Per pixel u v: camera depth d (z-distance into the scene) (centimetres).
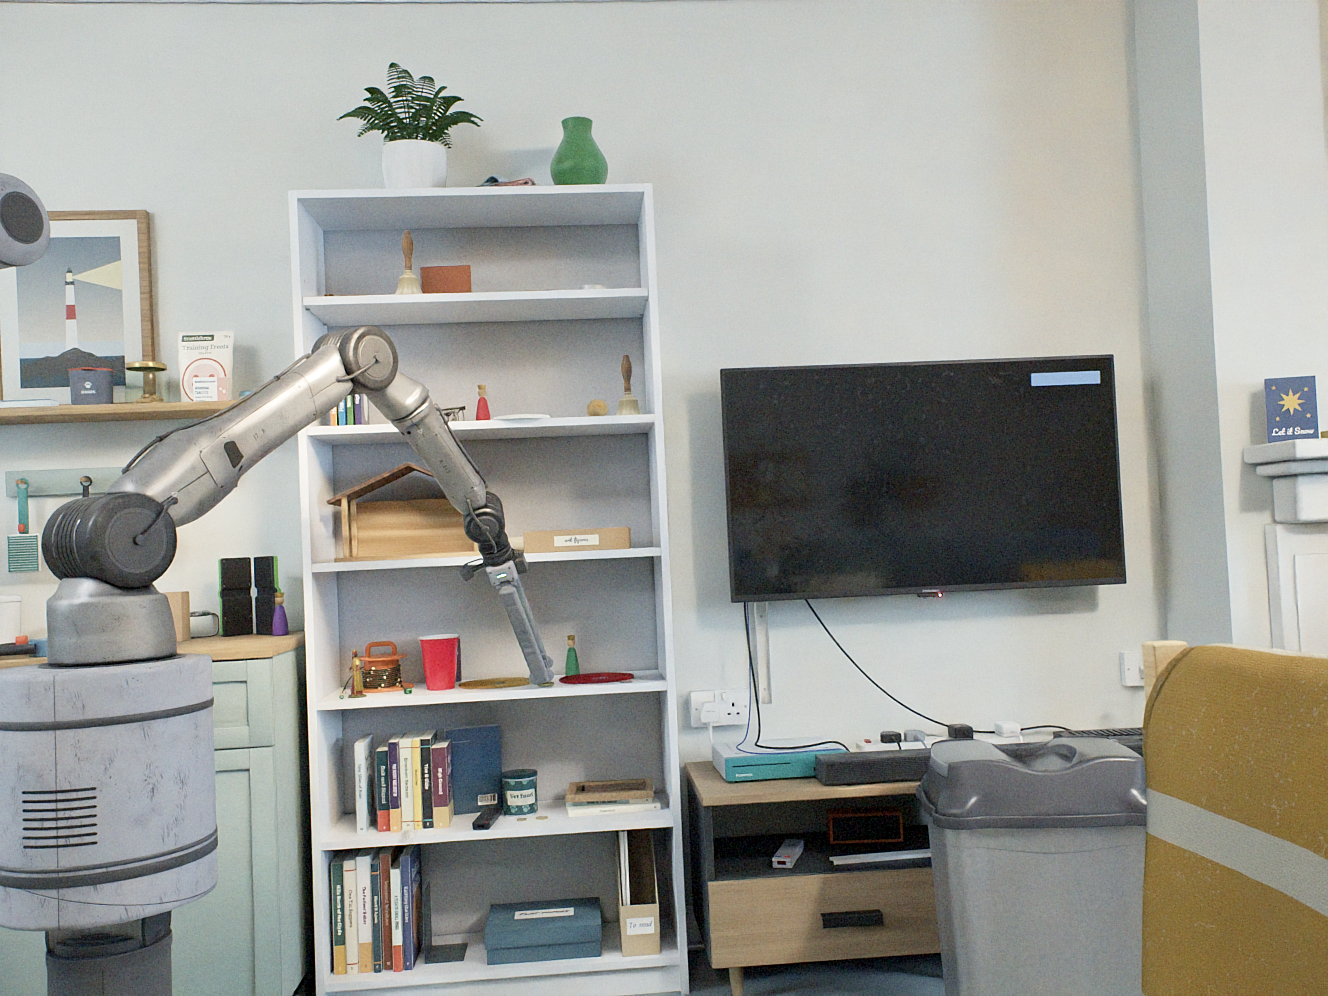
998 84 308.3
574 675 283.4
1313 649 272.8
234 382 291.4
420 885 282.6
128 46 292.2
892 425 290.2
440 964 268.3
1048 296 307.5
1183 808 92.2
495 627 291.8
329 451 287.3
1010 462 292.1
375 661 276.8
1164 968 94.0
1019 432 292.5
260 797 244.4
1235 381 279.1
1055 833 218.2
